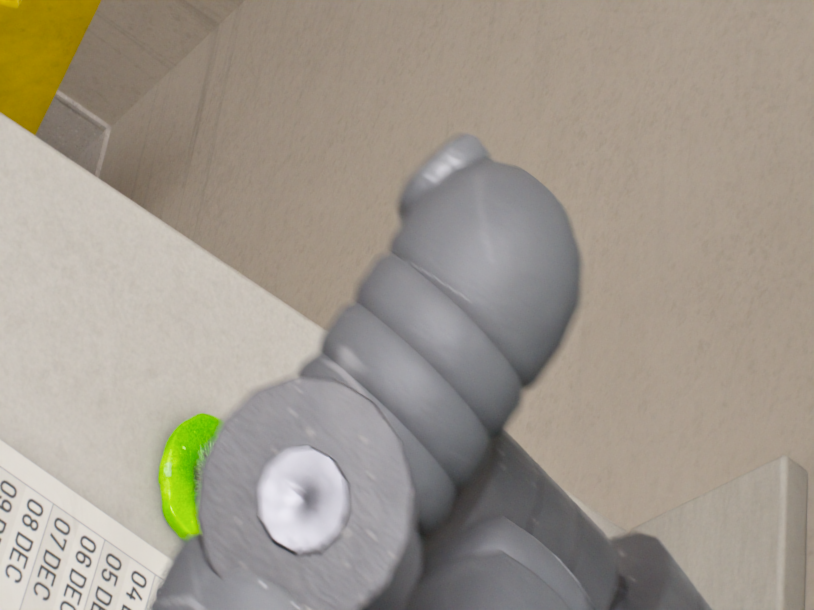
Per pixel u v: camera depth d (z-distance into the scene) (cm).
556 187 111.3
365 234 129.0
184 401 75.2
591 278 104.5
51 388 71.2
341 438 12.0
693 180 100.4
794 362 87.9
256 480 12.0
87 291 73.8
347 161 135.9
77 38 127.1
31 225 73.0
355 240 129.9
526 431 103.7
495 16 126.3
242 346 78.1
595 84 112.4
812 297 88.7
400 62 135.4
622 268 102.5
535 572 13.3
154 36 171.4
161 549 72.2
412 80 132.6
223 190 152.7
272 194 144.4
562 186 110.8
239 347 77.9
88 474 71.1
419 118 129.4
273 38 157.0
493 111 121.3
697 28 105.9
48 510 69.1
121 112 180.2
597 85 112.2
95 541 70.0
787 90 96.7
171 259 77.0
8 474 68.4
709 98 102.2
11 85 128.1
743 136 98.3
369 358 12.2
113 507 71.4
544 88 117.1
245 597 11.8
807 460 84.6
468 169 12.6
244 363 77.9
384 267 12.4
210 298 77.8
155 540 72.2
